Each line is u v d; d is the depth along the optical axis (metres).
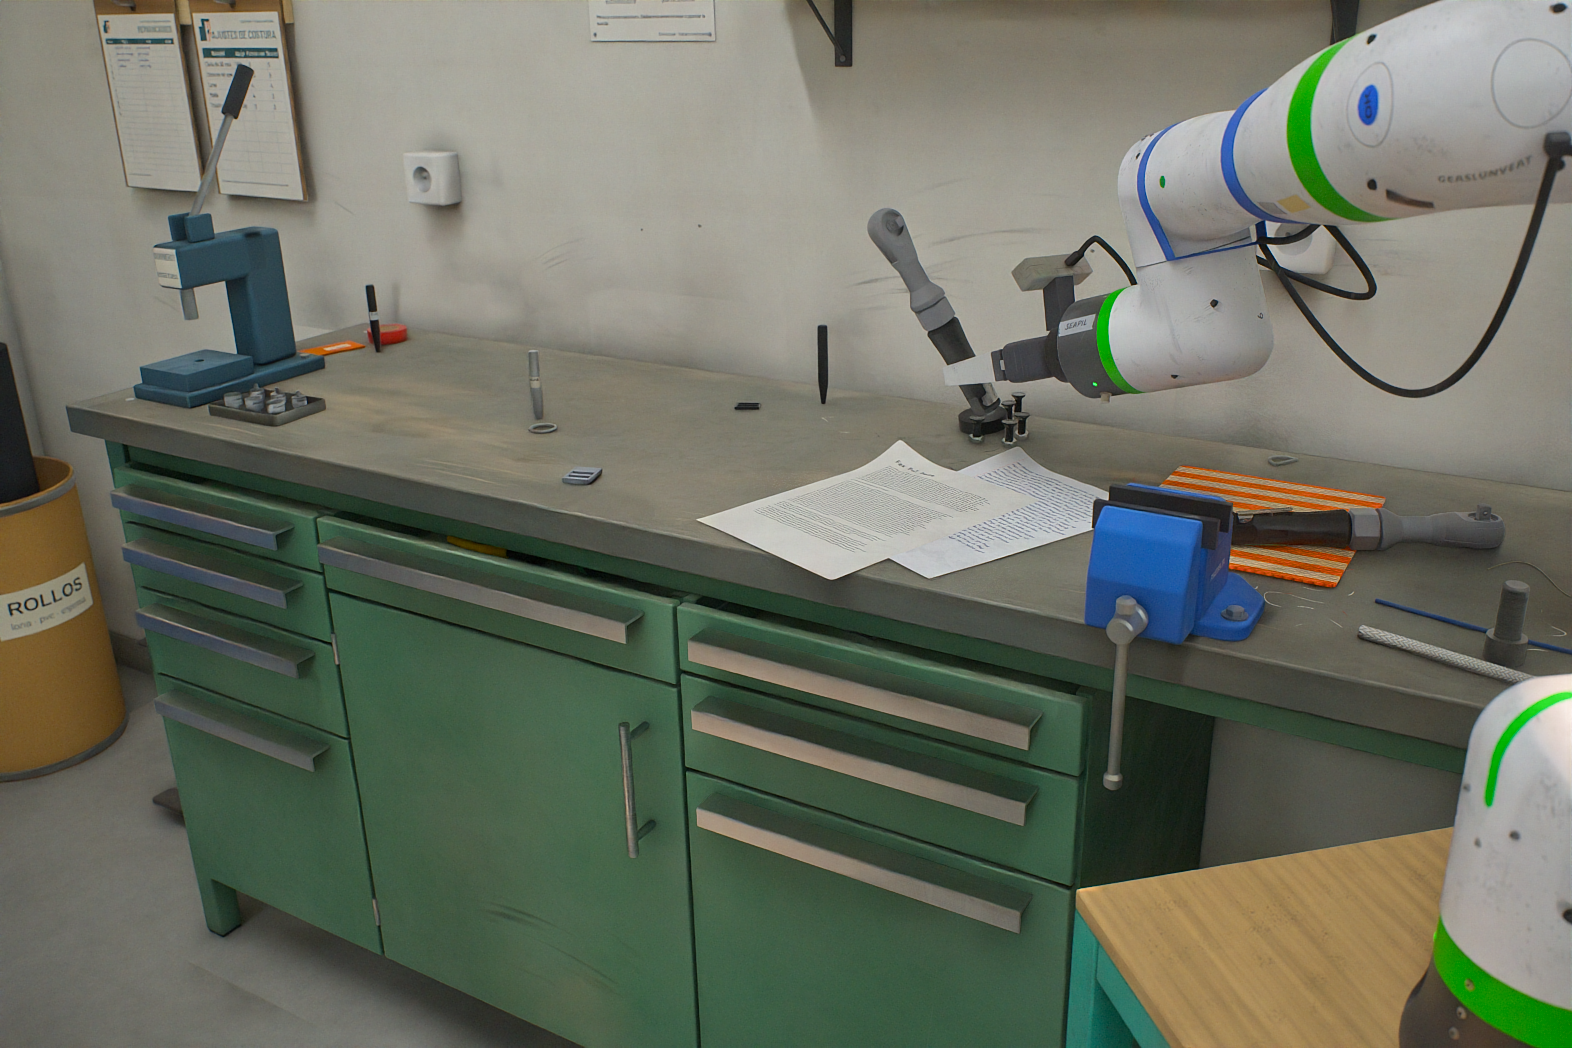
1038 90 1.631
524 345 2.150
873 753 1.338
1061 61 1.606
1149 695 1.220
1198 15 1.513
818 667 1.337
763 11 1.783
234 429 1.766
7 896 2.330
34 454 3.010
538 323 2.156
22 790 2.644
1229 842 1.821
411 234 2.236
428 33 2.083
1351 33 1.437
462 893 1.800
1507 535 1.343
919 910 1.401
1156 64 1.552
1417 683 1.068
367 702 1.773
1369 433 1.562
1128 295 1.287
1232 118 1.027
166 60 2.362
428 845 1.805
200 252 1.866
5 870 2.401
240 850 2.054
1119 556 1.076
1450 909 0.774
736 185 1.889
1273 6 1.471
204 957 2.172
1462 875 0.759
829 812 1.430
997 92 1.658
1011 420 1.622
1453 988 0.774
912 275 1.461
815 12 1.666
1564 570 1.262
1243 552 1.306
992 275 1.737
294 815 1.946
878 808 1.385
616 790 1.580
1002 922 1.307
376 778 1.817
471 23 2.035
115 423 1.843
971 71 1.666
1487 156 0.774
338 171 2.276
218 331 2.574
